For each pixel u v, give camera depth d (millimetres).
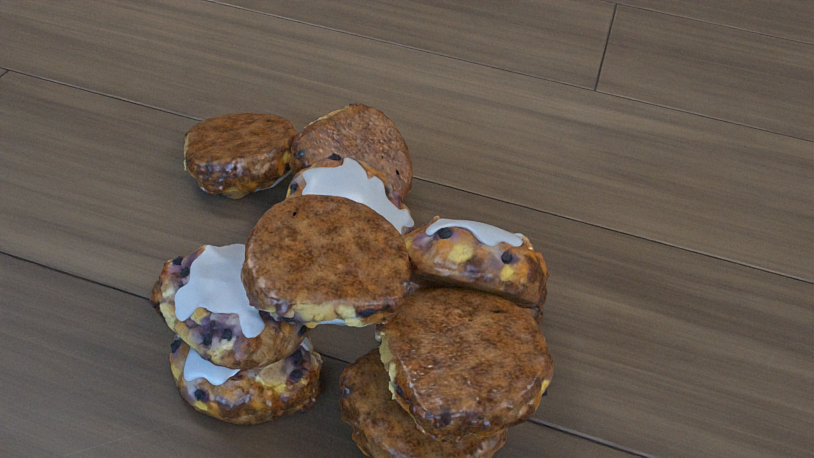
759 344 512
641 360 495
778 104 726
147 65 704
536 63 750
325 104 678
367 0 820
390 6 814
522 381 388
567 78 734
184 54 721
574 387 477
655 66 761
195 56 720
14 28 734
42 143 613
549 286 537
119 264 526
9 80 672
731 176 641
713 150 666
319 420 448
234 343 411
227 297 421
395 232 426
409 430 409
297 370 438
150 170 598
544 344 403
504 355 399
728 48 797
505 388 386
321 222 424
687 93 729
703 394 479
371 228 425
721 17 845
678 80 745
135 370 465
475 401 382
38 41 721
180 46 730
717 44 801
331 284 398
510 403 381
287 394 435
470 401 382
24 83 671
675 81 743
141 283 515
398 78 715
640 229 586
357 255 412
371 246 417
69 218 554
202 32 751
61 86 671
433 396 385
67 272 519
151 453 426
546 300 528
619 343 504
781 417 471
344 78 709
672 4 860
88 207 564
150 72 696
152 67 702
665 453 447
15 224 547
